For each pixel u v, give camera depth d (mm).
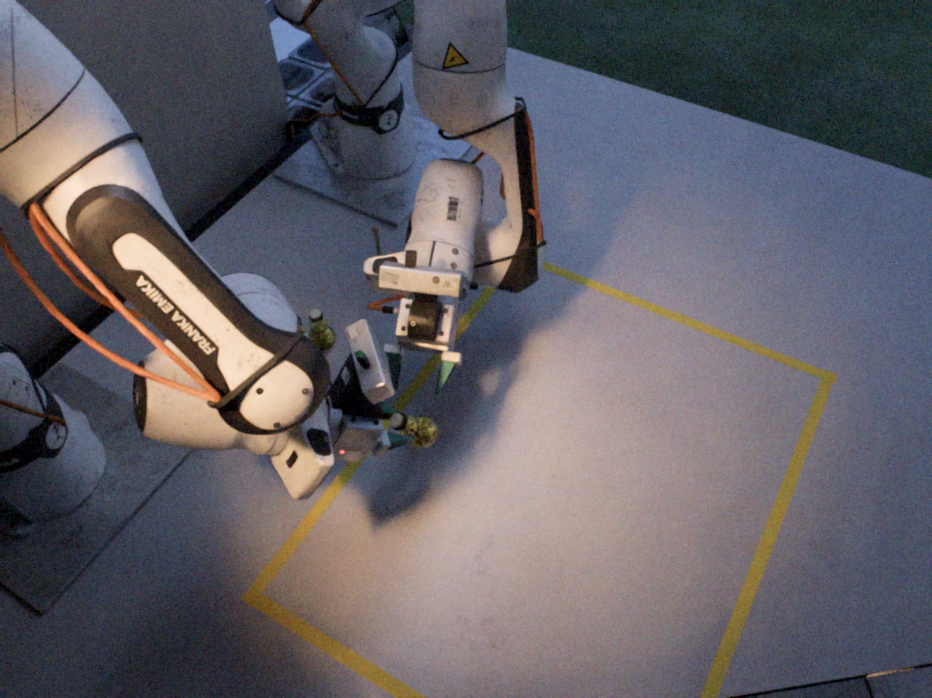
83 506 972
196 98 1265
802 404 1078
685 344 1146
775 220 1315
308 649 871
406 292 925
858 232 1296
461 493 994
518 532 960
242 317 599
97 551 936
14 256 588
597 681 849
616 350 1139
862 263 1250
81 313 1222
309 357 640
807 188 1367
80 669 856
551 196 1353
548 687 845
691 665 859
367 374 750
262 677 851
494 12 823
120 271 548
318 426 763
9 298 1090
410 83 1573
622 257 1259
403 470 1015
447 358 901
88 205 528
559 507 981
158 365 691
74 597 907
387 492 995
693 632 882
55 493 943
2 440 849
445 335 890
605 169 1400
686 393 1090
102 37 1062
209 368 603
